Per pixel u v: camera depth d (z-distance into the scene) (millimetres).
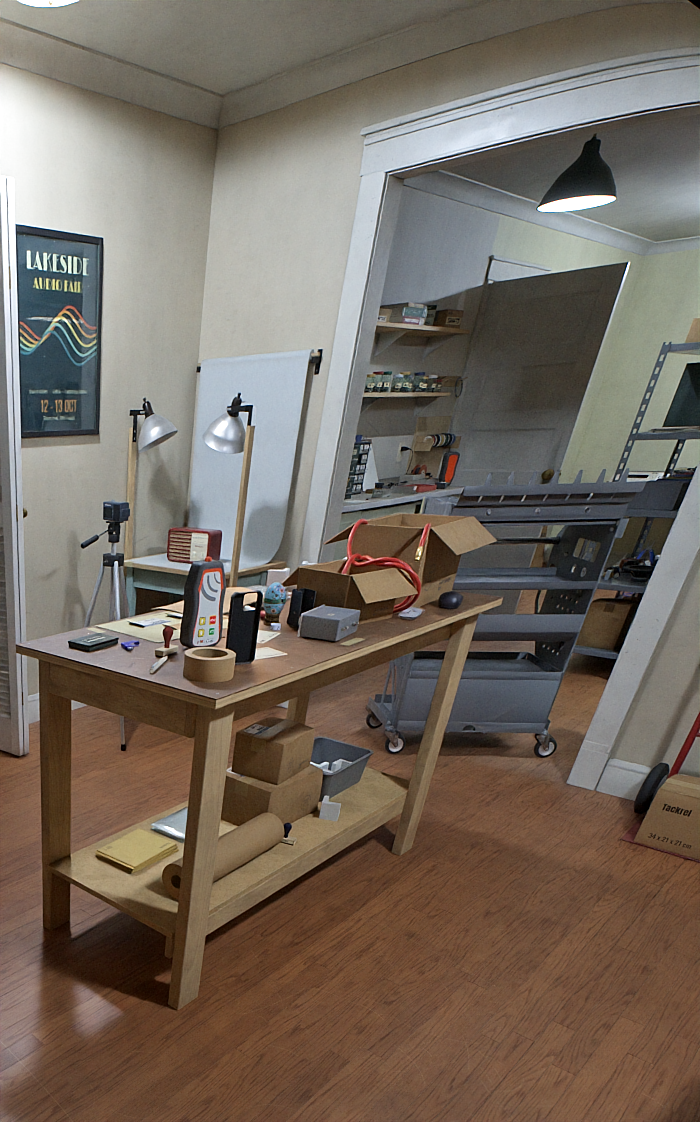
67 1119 1734
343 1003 2045
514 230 5083
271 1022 1989
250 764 2329
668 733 2892
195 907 1871
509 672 3245
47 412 3298
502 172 4343
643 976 2106
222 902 2035
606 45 2363
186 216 3369
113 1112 1748
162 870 2184
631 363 6809
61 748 2067
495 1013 1993
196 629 1787
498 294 5137
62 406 3335
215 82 3048
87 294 3194
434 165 2821
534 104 2530
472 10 2522
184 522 4145
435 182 4340
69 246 3056
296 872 2266
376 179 2926
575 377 4981
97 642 1844
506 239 5065
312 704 4142
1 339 2686
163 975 2168
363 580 1911
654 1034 1911
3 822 3012
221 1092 1789
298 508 3647
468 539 2097
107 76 2876
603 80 2382
